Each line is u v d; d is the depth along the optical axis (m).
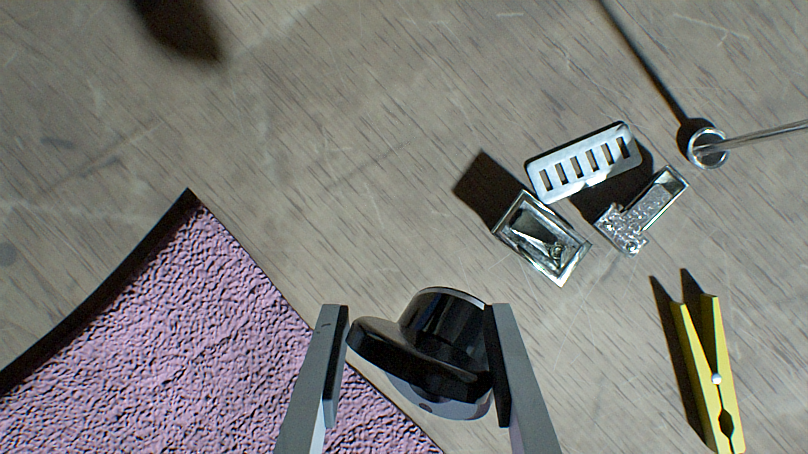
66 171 0.263
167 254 0.259
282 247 0.265
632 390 0.269
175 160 0.264
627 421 0.270
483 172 0.266
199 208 0.259
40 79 0.262
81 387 0.260
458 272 0.267
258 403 0.262
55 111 0.262
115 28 0.262
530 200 0.251
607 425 0.270
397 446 0.263
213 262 0.260
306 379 0.115
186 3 0.262
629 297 0.268
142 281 0.260
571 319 0.268
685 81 0.266
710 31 0.266
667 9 0.265
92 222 0.264
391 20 0.263
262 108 0.264
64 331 0.265
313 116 0.264
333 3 0.263
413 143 0.265
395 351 0.112
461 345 0.144
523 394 0.110
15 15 0.261
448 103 0.265
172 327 0.260
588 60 0.265
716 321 0.258
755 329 0.270
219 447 0.263
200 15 0.262
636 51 0.266
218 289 0.260
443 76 0.264
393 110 0.265
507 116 0.265
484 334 0.138
